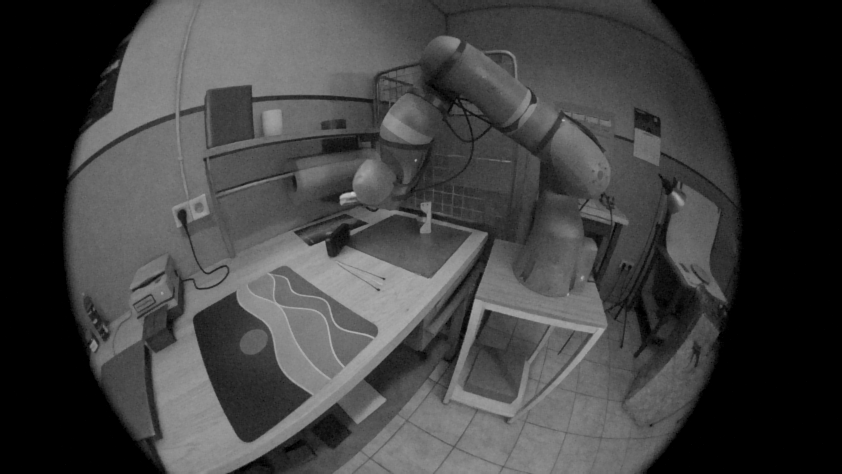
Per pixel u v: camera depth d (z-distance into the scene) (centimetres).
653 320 72.1
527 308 47.4
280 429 19.5
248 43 45.7
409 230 87.0
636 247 107.9
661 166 71.6
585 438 43.7
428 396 96.4
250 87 45.8
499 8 103.1
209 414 16.2
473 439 68.6
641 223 100.3
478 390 80.2
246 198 71.3
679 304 64.6
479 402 78.4
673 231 71.3
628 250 114.6
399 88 114.9
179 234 49.2
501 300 51.3
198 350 28.2
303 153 87.5
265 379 27.5
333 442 56.9
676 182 60.4
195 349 28.1
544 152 39.2
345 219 100.4
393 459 61.7
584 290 49.2
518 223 141.7
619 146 97.6
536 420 69.1
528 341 122.7
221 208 63.0
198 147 48.5
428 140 49.4
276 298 48.6
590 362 90.3
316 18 61.8
